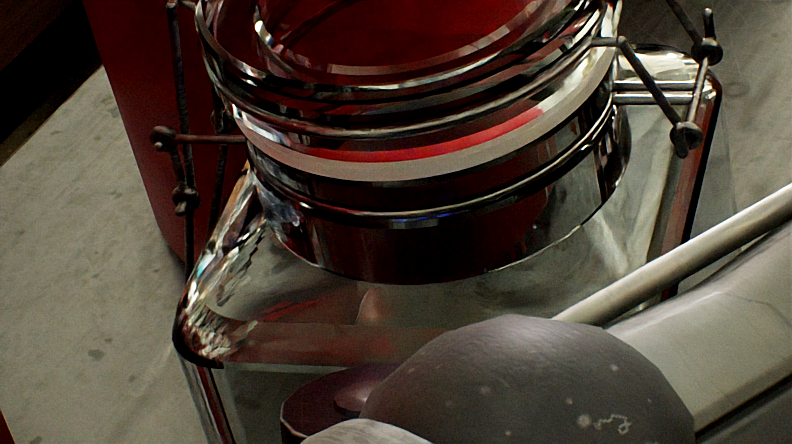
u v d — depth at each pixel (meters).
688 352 0.130
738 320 0.132
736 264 0.137
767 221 0.141
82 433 0.348
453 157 0.249
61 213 0.392
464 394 0.123
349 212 0.257
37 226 0.391
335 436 0.123
